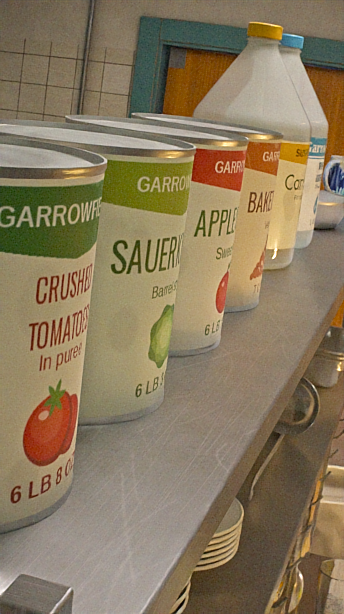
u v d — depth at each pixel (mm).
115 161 562
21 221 412
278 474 1367
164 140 681
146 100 3308
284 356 815
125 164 565
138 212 580
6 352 426
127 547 457
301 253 1320
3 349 425
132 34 3288
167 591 437
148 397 634
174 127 867
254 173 910
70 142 553
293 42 1299
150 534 473
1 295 417
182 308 764
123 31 3295
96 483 523
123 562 442
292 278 1143
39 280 428
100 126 728
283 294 1051
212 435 616
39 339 438
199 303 773
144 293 602
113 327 593
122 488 521
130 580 427
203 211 748
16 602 360
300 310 987
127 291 592
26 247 418
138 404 626
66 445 482
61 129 687
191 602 1000
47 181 416
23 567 424
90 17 3287
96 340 591
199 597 1012
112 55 3325
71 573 426
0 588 404
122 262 584
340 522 2547
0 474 443
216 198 753
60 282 440
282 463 1409
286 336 879
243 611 994
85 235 451
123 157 563
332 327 1931
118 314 593
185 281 758
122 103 3353
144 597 414
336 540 2561
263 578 1069
